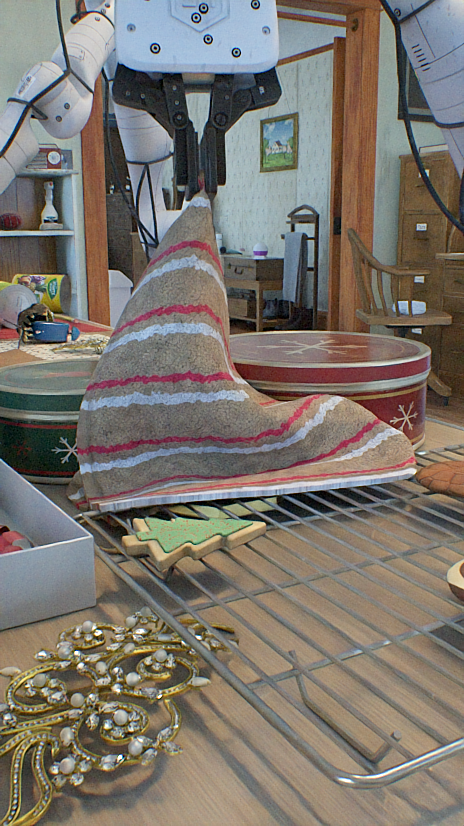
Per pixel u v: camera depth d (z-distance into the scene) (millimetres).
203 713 293
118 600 381
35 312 1198
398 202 5002
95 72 1195
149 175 1424
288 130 6891
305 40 6566
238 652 296
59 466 548
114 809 244
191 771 261
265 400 570
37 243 3890
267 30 496
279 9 6495
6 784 255
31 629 354
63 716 268
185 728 284
